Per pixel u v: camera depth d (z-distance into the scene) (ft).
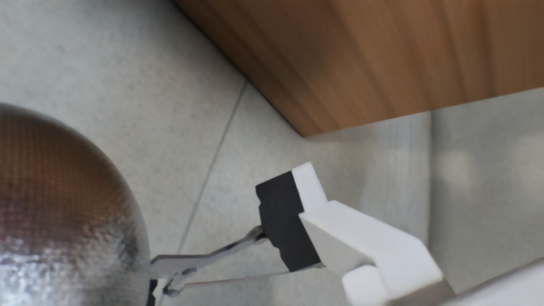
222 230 0.602
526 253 1.479
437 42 0.488
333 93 0.669
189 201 0.551
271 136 0.752
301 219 0.202
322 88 0.665
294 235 0.214
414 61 0.537
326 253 0.209
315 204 0.201
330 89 0.661
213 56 0.634
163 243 0.500
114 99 0.460
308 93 0.690
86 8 0.432
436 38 0.483
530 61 0.462
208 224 0.578
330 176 0.951
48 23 0.389
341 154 1.025
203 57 0.612
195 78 0.591
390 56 0.543
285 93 0.710
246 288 0.631
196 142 0.578
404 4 0.449
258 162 0.706
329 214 0.189
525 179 1.661
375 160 1.258
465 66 0.510
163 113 0.529
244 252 0.640
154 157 0.506
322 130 0.794
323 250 0.210
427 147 2.080
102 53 0.449
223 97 0.644
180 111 0.557
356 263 0.175
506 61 0.476
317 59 0.598
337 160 0.998
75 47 0.417
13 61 0.354
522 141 1.777
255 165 0.697
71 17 0.414
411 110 0.645
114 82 0.462
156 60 0.526
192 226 0.549
